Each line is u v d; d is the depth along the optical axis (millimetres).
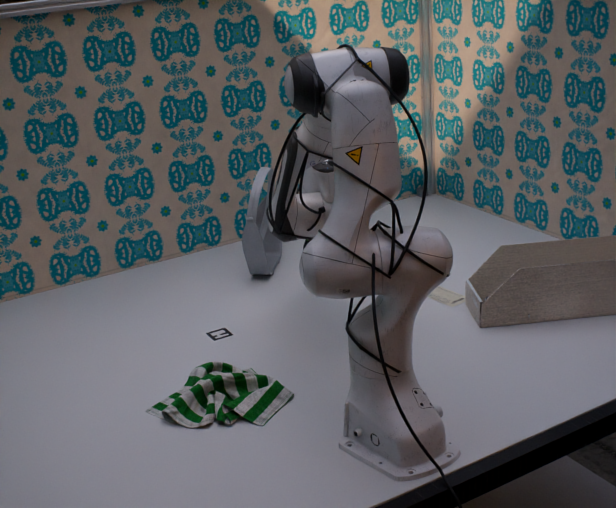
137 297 2210
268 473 1453
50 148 2198
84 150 2244
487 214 2606
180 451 1535
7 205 2185
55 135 2195
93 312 2141
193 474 1466
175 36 2278
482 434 1512
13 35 2075
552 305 1886
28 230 2230
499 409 1583
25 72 2114
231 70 2385
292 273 2283
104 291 2264
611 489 2381
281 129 2515
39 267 2273
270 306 2095
